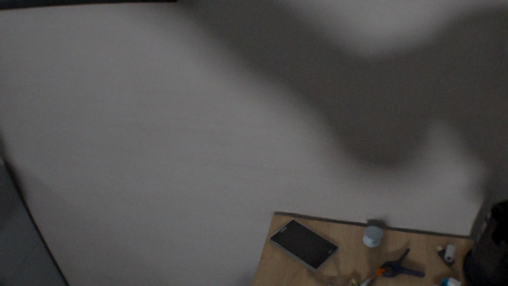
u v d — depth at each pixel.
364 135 0.737
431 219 0.815
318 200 0.858
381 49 0.633
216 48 0.705
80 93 0.841
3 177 1.031
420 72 0.638
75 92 0.843
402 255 0.752
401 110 0.688
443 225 0.816
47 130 0.937
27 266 1.156
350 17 0.615
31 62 0.822
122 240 1.128
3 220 1.043
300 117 0.748
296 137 0.777
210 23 0.679
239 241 0.999
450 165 0.727
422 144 0.717
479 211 0.771
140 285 1.259
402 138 0.720
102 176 0.983
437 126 0.687
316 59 0.673
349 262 0.767
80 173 0.999
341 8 0.610
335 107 0.718
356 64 0.660
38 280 1.212
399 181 0.778
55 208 1.127
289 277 0.743
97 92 0.828
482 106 0.641
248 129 0.793
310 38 0.653
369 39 0.629
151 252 1.125
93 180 1.002
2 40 0.804
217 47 0.704
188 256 1.091
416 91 0.660
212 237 1.015
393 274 0.718
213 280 1.132
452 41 0.592
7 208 1.056
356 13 0.609
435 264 0.748
